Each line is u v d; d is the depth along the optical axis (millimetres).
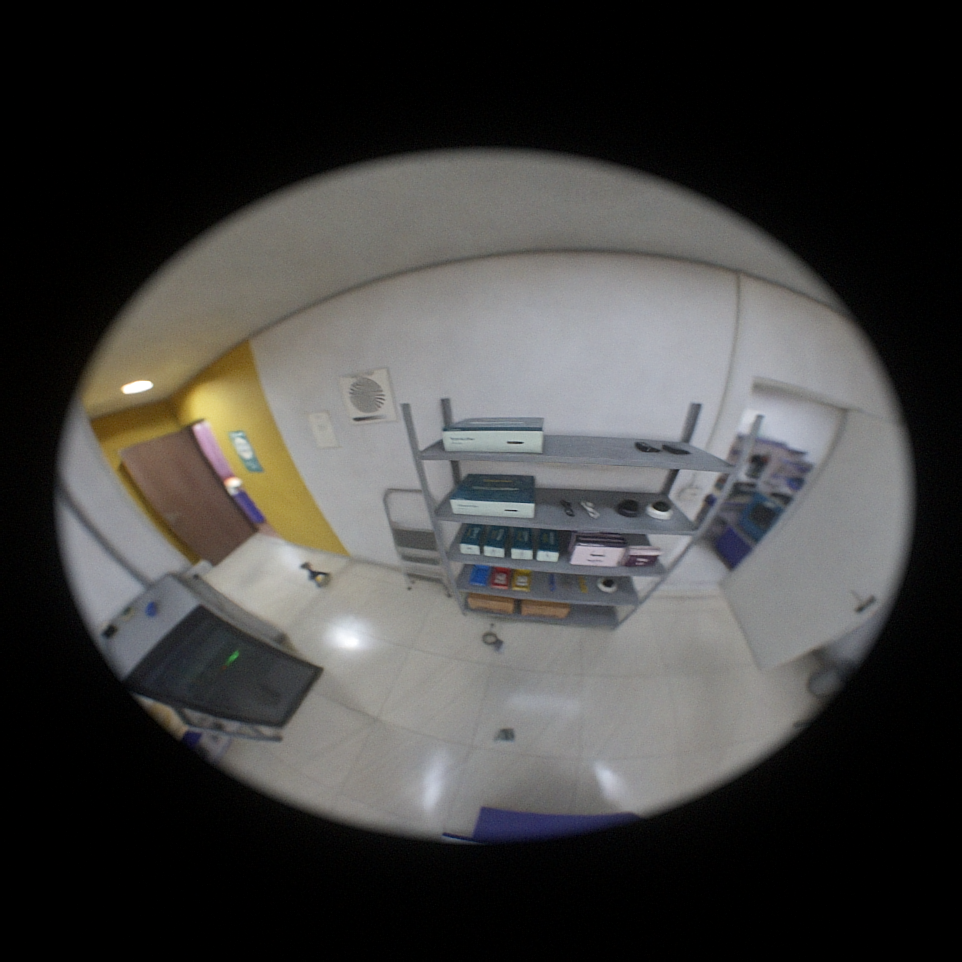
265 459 1602
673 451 716
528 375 899
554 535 1193
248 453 1610
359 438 1279
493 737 802
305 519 2009
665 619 1412
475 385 971
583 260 544
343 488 1586
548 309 708
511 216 347
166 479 1505
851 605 399
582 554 1042
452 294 725
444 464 1275
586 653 1276
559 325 741
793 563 881
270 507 2067
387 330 863
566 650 1318
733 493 1852
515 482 1077
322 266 493
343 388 1082
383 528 1776
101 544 362
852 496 530
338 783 441
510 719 909
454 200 267
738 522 1731
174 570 720
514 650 1356
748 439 515
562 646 1351
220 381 1183
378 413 1143
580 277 595
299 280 541
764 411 1605
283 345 961
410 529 1571
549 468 1158
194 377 1193
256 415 1326
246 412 1327
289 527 2219
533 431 719
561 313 708
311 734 706
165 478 1493
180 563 760
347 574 2089
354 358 973
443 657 1323
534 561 1138
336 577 2044
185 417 1539
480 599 1484
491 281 668
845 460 569
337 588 1909
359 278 655
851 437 511
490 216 348
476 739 799
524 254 570
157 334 407
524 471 1199
